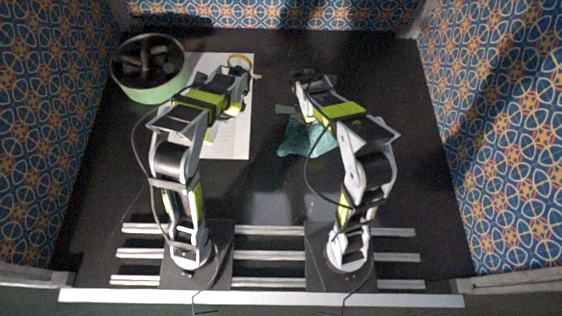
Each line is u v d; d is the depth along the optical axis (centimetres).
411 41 121.0
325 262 80.4
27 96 74.4
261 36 120.9
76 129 93.5
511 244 71.7
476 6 85.7
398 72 114.0
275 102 107.3
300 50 118.0
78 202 90.5
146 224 86.0
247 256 82.7
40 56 78.3
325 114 56.3
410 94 109.7
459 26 93.3
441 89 102.5
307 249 83.2
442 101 101.8
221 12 116.5
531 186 66.6
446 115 99.3
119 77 107.6
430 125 104.2
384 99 108.6
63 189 88.1
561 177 59.8
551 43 62.5
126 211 89.6
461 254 85.8
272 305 152.2
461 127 91.4
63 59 87.0
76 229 87.1
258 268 83.4
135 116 103.8
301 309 151.7
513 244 71.1
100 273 82.2
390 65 115.4
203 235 69.8
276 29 122.7
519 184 69.8
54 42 83.3
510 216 72.2
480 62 83.6
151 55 107.4
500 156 75.7
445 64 100.4
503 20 75.6
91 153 97.6
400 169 96.9
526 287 62.7
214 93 60.8
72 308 150.2
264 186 93.7
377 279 82.6
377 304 80.3
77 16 92.9
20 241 73.2
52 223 83.9
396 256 83.7
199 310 150.8
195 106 53.6
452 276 83.3
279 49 118.0
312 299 80.5
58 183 86.0
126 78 110.7
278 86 110.3
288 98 108.1
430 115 105.9
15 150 71.2
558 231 60.2
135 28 119.2
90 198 91.1
